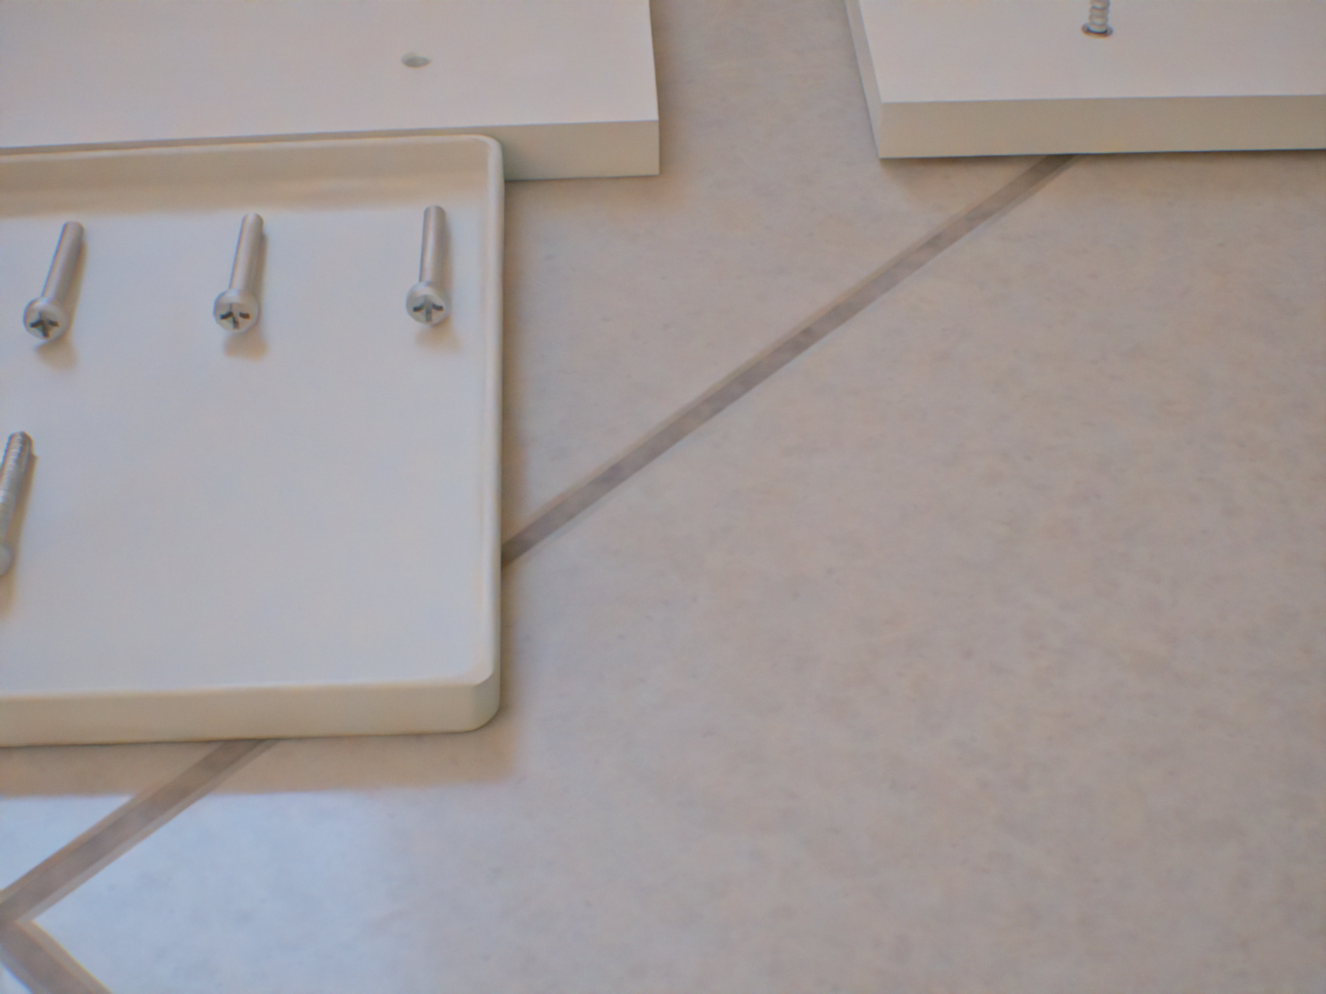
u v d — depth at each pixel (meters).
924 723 0.401
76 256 0.502
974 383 0.471
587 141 0.520
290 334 0.480
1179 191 0.522
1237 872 0.375
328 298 0.489
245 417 0.460
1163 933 0.366
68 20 0.555
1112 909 0.370
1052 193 0.522
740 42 0.571
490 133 0.517
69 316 0.486
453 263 0.498
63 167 0.514
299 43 0.544
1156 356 0.477
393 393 0.465
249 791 0.391
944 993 0.359
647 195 0.522
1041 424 0.461
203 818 0.387
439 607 0.420
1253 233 0.510
